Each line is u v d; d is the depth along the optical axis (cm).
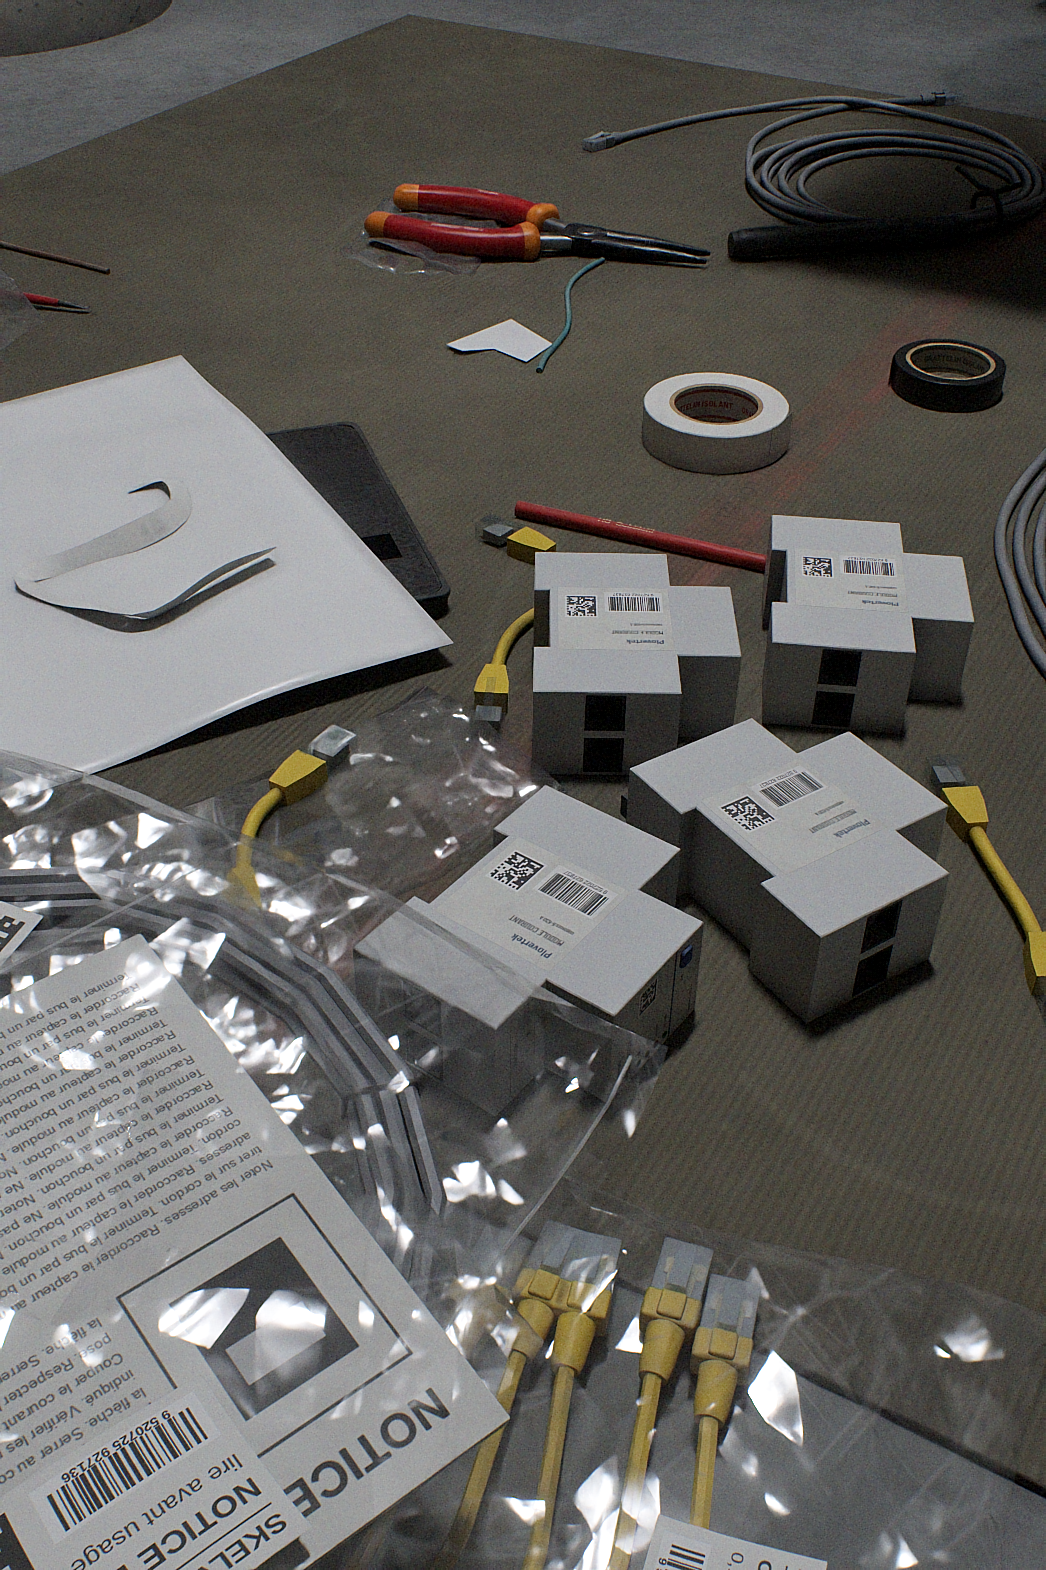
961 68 125.6
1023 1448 36.9
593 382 80.4
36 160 106.5
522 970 43.7
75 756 56.4
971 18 137.4
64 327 84.9
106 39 129.5
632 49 128.8
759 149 108.7
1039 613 63.6
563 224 94.1
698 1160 43.2
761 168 105.7
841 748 51.5
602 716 55.2
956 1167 43.1
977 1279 40.4
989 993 48.1
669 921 45.2
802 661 56.5
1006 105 118.2
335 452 72.2
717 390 76.1
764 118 114.0
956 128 112.7
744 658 61.6
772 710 58.0
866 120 113.9
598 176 104.2
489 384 80.1
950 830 53.9
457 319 86.2
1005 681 60.6
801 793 49.7
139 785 55.3
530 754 56.9
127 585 64.0
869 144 108.3
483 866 46.9
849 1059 46.0
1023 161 104.7
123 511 68.4
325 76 120.9
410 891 51.3
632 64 124.3
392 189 101.9
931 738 57.8
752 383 76.2
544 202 100.3
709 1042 46.4
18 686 59.7
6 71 122.3
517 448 74.8
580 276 90.8
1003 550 67.2
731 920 49.6
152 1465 30.5
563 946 44.4
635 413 77.7
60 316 86.0
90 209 98.5
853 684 56.9
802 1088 45.2
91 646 61.4
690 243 95.2
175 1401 31.4
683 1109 44.5
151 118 112.6
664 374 81.2
